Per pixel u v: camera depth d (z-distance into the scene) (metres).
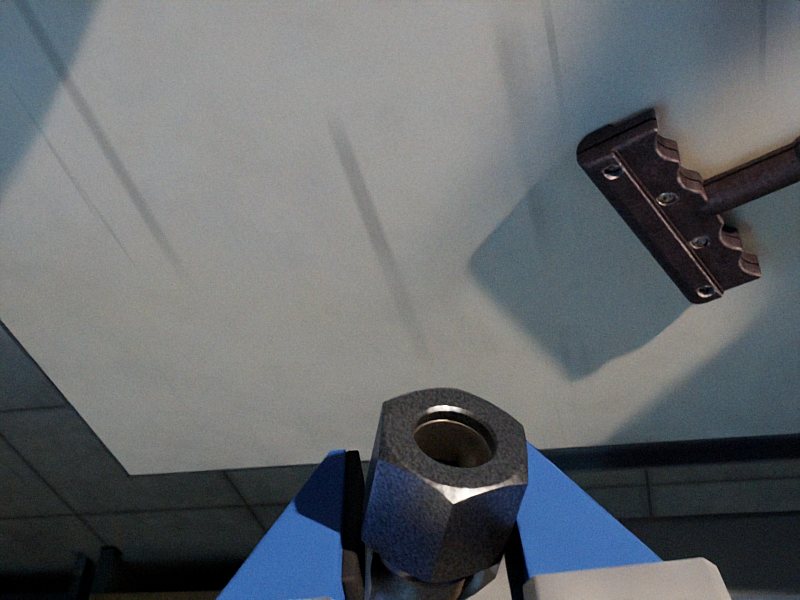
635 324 0.393
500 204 0.351
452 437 0.139
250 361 0.437
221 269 0.392
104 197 0.368
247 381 0.449
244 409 0.467
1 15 0.310
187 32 0.308
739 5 0.283
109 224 0.379
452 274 0.381
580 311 0.390
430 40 0.302
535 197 0.347
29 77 0.328
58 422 1.950
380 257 0.378
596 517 0.134
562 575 0.121
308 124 0.332
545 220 0.355
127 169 0.356
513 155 0.333
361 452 0.486
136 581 2.493
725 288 0.354
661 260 0.344
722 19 0.287
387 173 0.345
